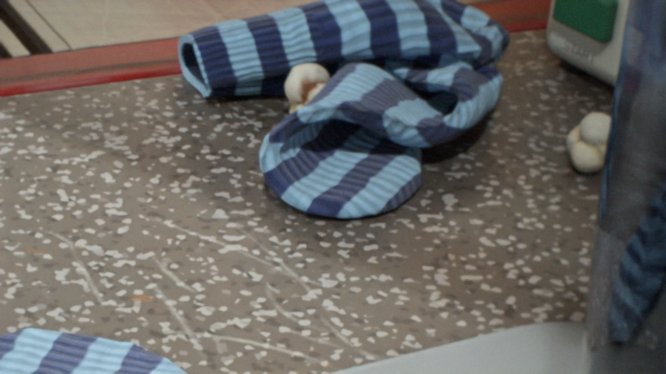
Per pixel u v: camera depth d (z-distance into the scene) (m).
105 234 0.434
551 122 0.509
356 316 0.404
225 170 0.469
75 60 0.624
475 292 0.417
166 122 0.495
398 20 0.490
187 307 0.404
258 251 0.430
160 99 0.509
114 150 0.477
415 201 0.458
